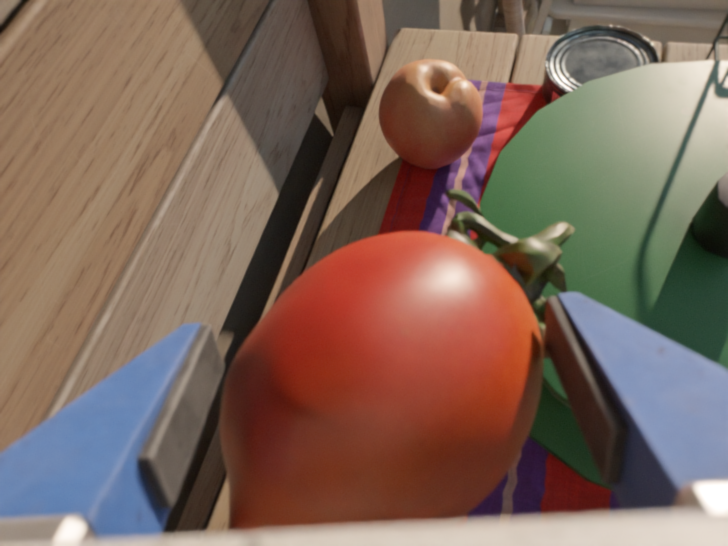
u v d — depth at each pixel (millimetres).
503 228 284
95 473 69
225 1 337
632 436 69
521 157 303
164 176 311
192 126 328
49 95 230
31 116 224
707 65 312
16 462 73
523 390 91
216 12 330
